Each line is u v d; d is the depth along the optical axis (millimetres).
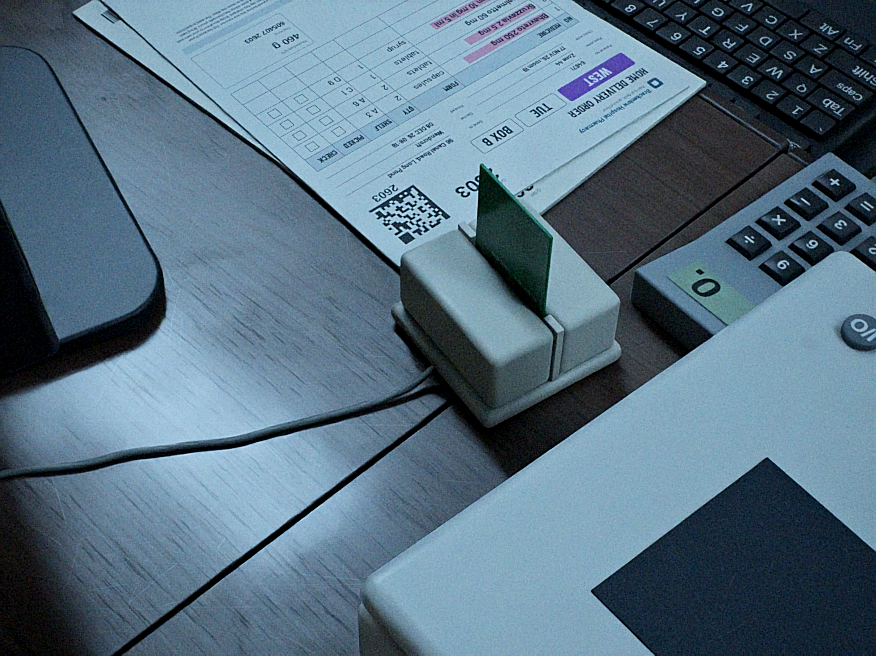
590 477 529
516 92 892
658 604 498
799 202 827
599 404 763
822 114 985
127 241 803
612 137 874
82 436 745
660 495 525
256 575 700
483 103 886
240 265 813
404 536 715
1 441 742
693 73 1006
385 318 794
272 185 849
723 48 1022
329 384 767
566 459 533
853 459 535
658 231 834
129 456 737
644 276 783
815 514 520
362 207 835
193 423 751
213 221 832
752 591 502
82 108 884
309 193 846
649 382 556
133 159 859
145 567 702
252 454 741
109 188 826
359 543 712
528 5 939
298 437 747
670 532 515
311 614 689
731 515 520
